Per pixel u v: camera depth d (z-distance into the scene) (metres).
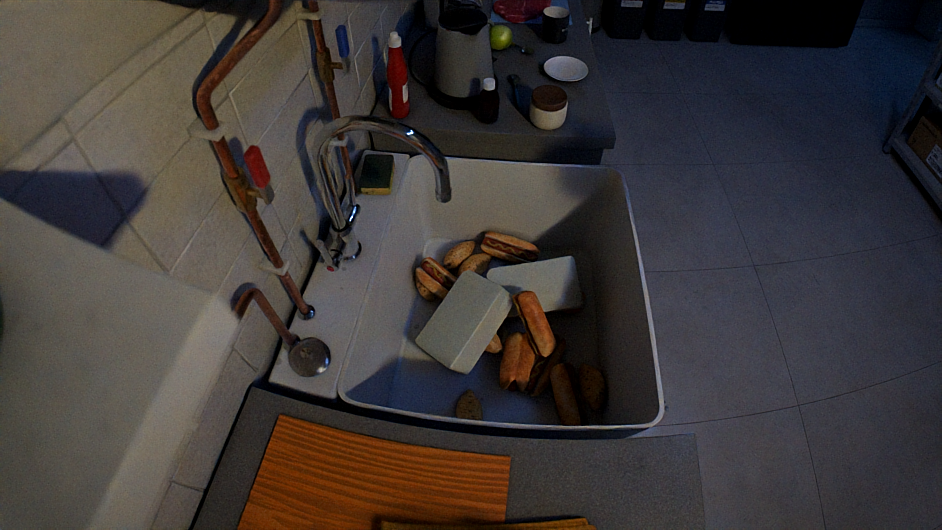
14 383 0.083
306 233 0.713
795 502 0.576
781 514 0.559
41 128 0.257
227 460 0.368
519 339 0.783
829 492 0.558
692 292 1.339
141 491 0.073
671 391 1.020
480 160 0.964
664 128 2.191
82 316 0.117
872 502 0.462
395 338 0.789
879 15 2.950
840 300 1.145
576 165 0.934
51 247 0.142
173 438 0.096
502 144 1.005
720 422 0.887
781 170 1.812
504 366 0.716
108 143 0.319
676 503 0.305
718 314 1.237
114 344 0.110
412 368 0.775
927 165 1.472
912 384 0.740
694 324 1.222
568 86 1.140
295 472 0.367
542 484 0.359
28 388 0.084
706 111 2.283
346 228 0.731
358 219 0.818
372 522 0.316
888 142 1.744
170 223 0.389
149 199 0.363
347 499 0.341
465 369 0.727
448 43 1.024
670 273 1.430
